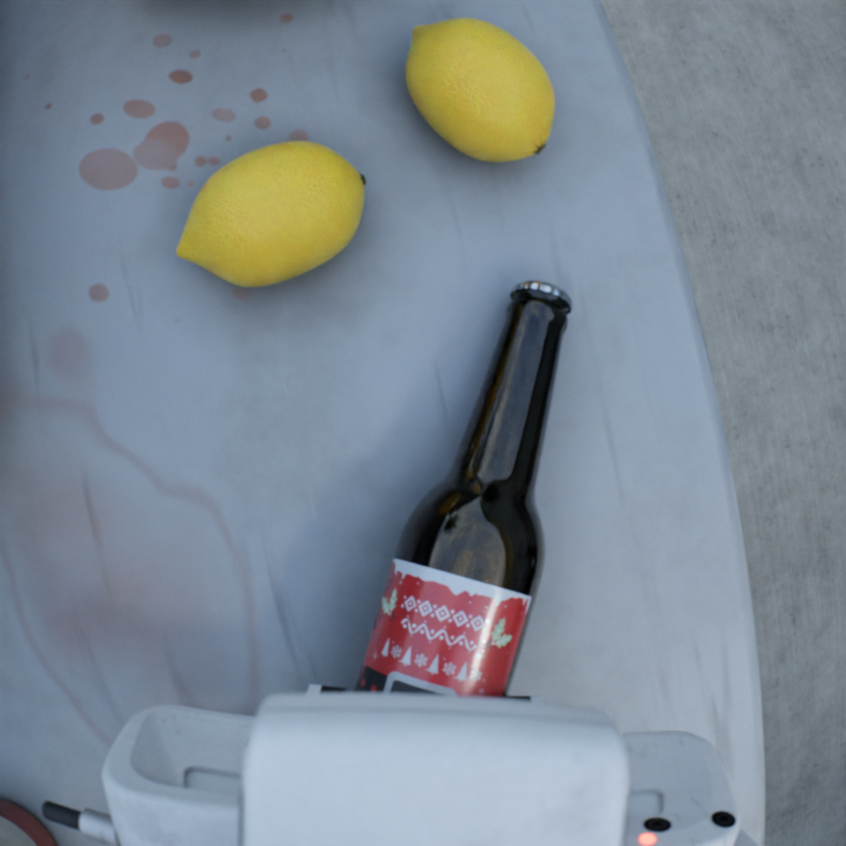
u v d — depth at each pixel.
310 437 0.325
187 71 0.329
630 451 0.340
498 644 0.267
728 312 1.137
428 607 0.266
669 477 0.342
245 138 0.330
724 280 1.140
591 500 0.337
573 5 0.354
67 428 0.313
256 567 0.319
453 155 0.340
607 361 0.342
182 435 0.319
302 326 0.328
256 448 0.323
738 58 1.178
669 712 0.335
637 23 1.159
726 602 0.341
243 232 0.275
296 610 0.320
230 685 0.314
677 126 1.151
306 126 0.334
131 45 0.327
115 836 0.167
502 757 0.105
